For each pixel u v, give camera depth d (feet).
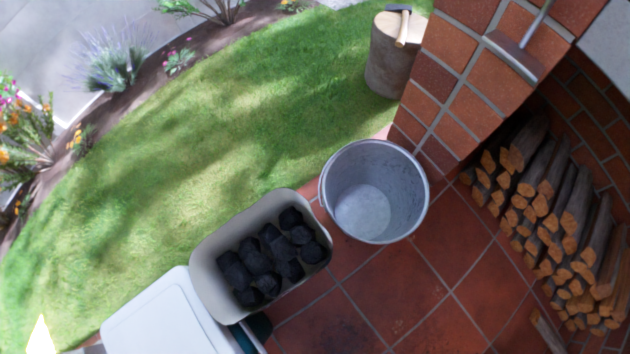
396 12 2.507
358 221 2.502
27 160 2.451
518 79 0.752
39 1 1.633
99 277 2.368
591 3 0.279
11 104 2.252
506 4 0.588
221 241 1.574
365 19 4.165
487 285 2.059
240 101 3.376
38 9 1.719
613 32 0.263
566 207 1.331
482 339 1.812
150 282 2.346
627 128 0.894
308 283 2.288
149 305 1.276
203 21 4.804
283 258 1.479
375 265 2.309
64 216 2.788
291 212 1.665
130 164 3.069
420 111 1.553
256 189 2.760
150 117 3.493
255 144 3.023
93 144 3.395
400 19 2.430
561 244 1.509
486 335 1.822
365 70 3.225
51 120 3.029
